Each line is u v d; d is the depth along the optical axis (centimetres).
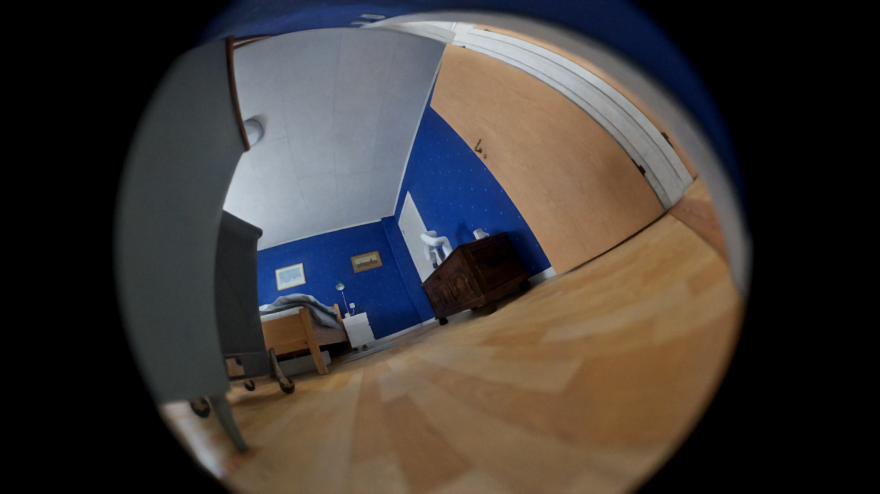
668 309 8.9
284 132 143.4
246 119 96.5
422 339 130.6
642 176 38.4
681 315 6.0
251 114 96.5
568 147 68.3
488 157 124.4
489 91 95.4
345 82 131.1
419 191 271.6
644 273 21.6
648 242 31.3
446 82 127.6
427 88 177.3
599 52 5.0
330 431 18.9
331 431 18.9
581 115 53.5
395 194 354.6
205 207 18.1
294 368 110.6
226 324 36.1
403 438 16.0
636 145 37.1
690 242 10.4
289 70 84.4
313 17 19.0
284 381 48.7
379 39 98.3
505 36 70.2
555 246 95.9
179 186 8.9
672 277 11.7
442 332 125.7
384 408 28.1
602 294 31.4
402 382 43.6
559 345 25.1
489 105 101.8
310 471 6.6
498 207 150.1
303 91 115.0
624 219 52.7
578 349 19.7
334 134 185.6
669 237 20.2
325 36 71.3
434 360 57.3
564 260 91.7
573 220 80.3
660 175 31.0
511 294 156.7
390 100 176.7
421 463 10.1
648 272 20.3
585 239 75.9
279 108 114.6
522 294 119.3
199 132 10.8
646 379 5.3
